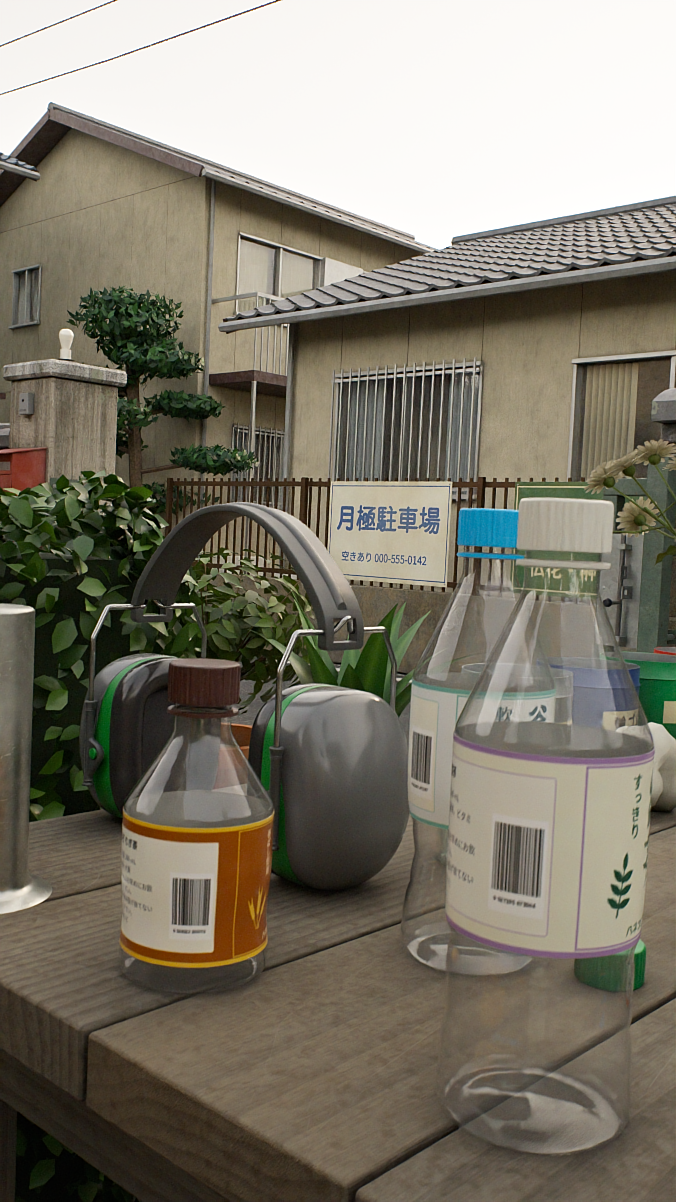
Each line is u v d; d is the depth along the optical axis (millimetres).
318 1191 338
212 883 454
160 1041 417
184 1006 449
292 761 574
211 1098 377
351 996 466
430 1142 361
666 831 765
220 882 455
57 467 4157
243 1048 415
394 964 503
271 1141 353
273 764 574
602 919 345
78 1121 512
